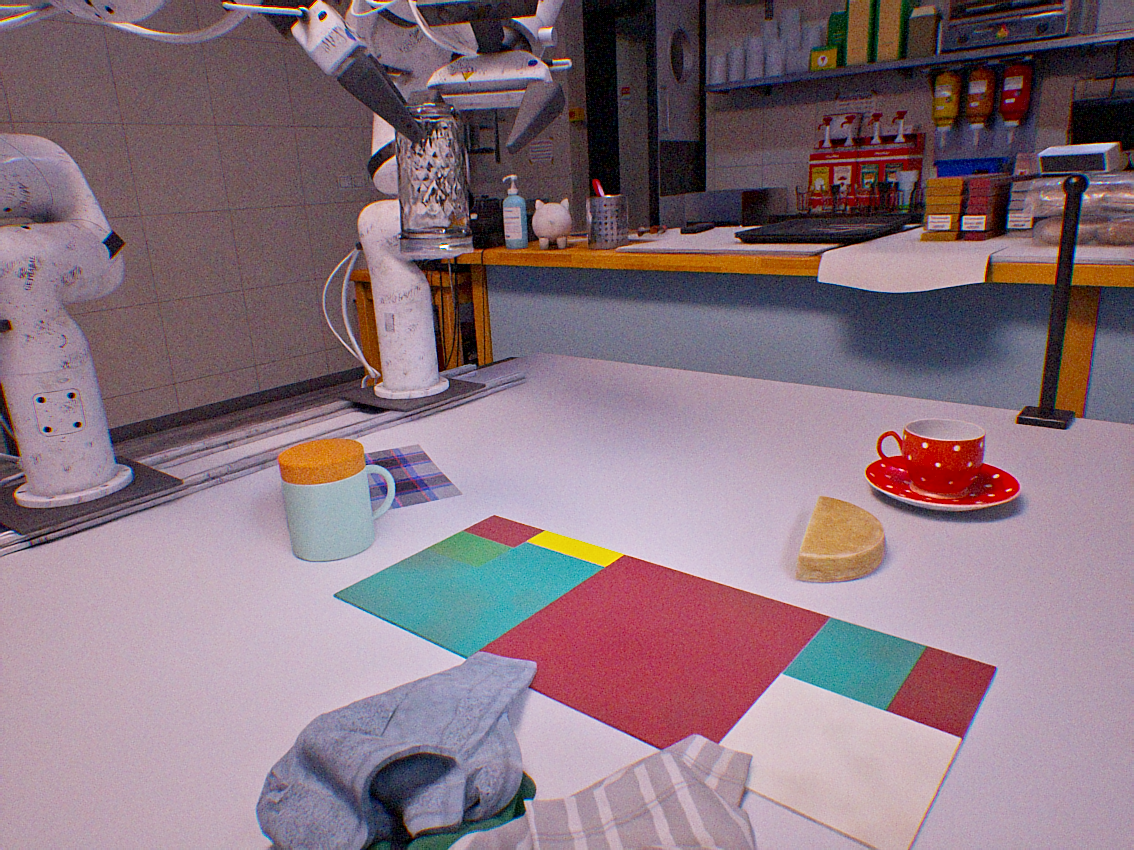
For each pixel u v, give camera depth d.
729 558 0.770
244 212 4.159
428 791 0.446
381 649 0.649
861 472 0.966
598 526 0.856
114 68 3.597
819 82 4.313
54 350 0.897
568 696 0.573
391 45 1.231
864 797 0.467
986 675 0.571
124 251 3.742
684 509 0.888
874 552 0.721
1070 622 0.635
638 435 1.149
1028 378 1.665
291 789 0.449
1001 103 3.655
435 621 0.681
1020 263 1.544
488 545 0.819
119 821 0.483
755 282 2.005
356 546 0.818
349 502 0.803
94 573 0.811
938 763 0.490
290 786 0.450
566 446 1.118
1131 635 0.613
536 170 5.463
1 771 0.532
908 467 0.872
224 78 3.978
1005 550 0.756
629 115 6.770
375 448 1.154
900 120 3.918
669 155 4.524
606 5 5.007
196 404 4.115
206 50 3.892
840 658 0.600
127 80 3.644
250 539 0.871
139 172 3.741
